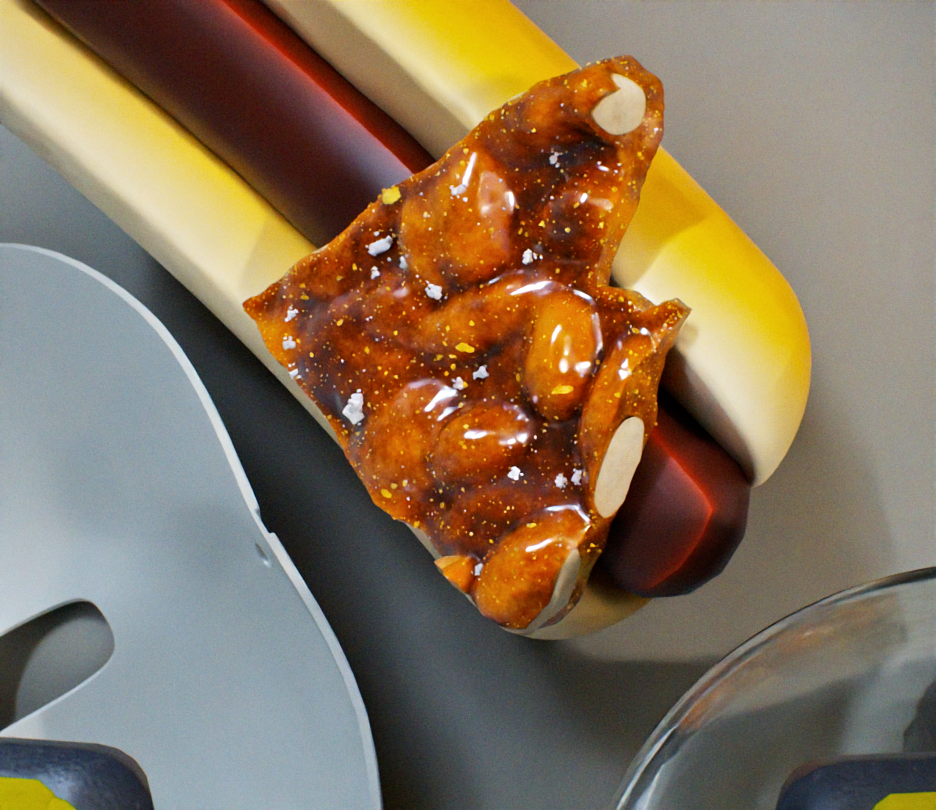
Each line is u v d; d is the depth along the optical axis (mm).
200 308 292
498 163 210
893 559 247
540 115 201
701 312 208
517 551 208
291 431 288
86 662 314
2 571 315
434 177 213
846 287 244
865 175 241
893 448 245
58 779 92
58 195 302
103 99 244
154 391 262
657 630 264
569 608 214
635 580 215
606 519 211
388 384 221
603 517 210
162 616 297
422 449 218
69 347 275
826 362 247
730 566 258
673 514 210
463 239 210
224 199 244
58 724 308
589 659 270
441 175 212
